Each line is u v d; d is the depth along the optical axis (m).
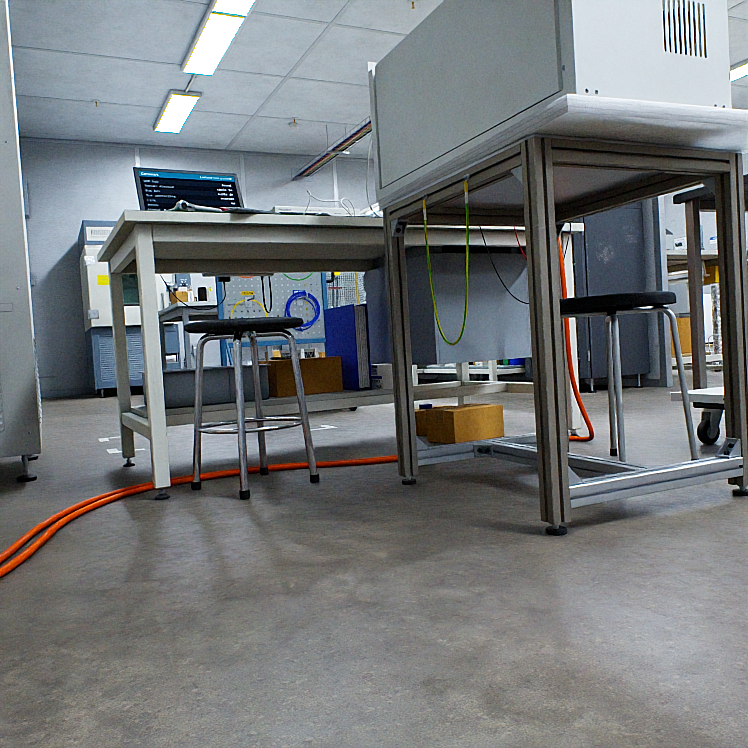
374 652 0.839
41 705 0.759
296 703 0.729
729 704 0.676
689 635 0.832
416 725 0.673
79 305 8.244
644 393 3.999
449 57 1.514
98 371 7.265
